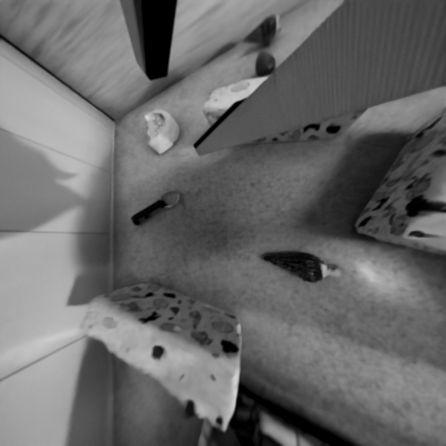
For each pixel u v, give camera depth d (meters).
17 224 0.129
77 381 0.126
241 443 0.079
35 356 0.112
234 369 0.070
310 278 0.091
